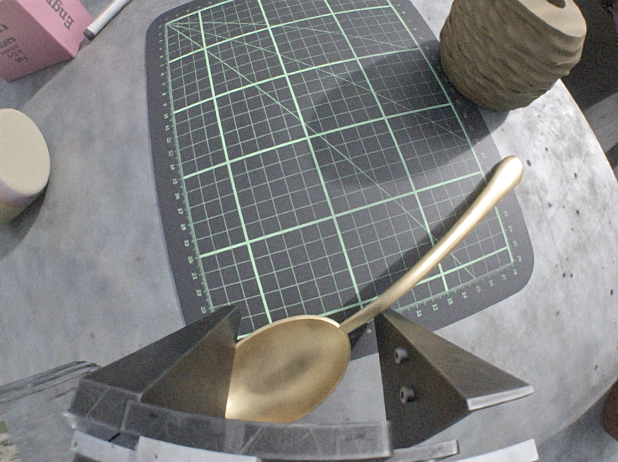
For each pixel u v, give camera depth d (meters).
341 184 0.169
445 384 0.062
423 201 0.166
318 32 0.189
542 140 0.172
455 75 0.162
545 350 0.148
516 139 0.172
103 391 0.051
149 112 0.184
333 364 0.143
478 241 0.161
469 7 0.119
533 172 0.168
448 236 0.139
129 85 0.192
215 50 0.190
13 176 0.134
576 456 0.129
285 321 0.140
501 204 0.164
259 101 0.180
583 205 0.163
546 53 0.104
